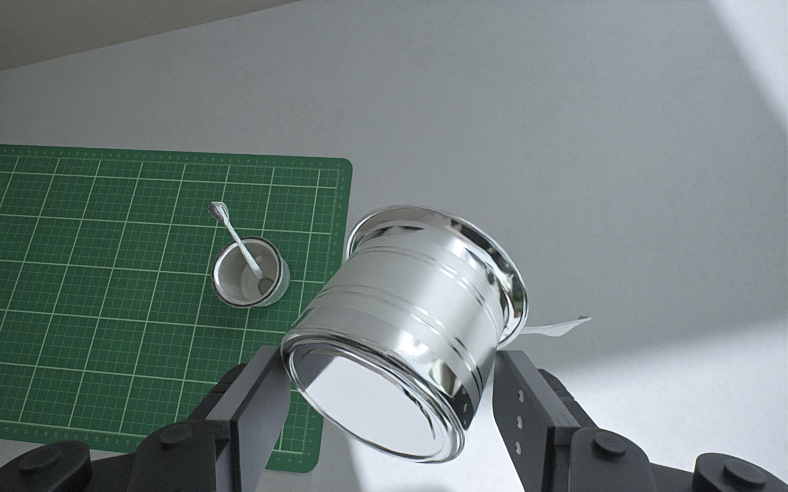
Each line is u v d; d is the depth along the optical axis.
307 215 0.391
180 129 0.433
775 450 0.311
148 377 0.357
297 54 0.451
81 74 0.464
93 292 0.383
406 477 0.323
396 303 0.087
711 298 0.346
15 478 0.058
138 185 0.413
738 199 0.369
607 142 0.394
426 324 0.085
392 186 0.397
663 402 0.326
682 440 0.317
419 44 0.443
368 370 0.083
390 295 0.089
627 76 0.414
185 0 0.584
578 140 0.397
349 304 0.088
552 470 0.076
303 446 0.332
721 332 0.338
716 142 0.387
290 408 0.341
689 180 0.378
